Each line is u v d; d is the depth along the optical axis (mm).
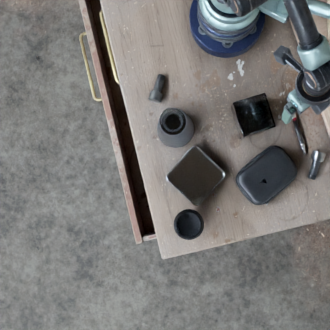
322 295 2070
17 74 2181
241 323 2082
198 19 1194
